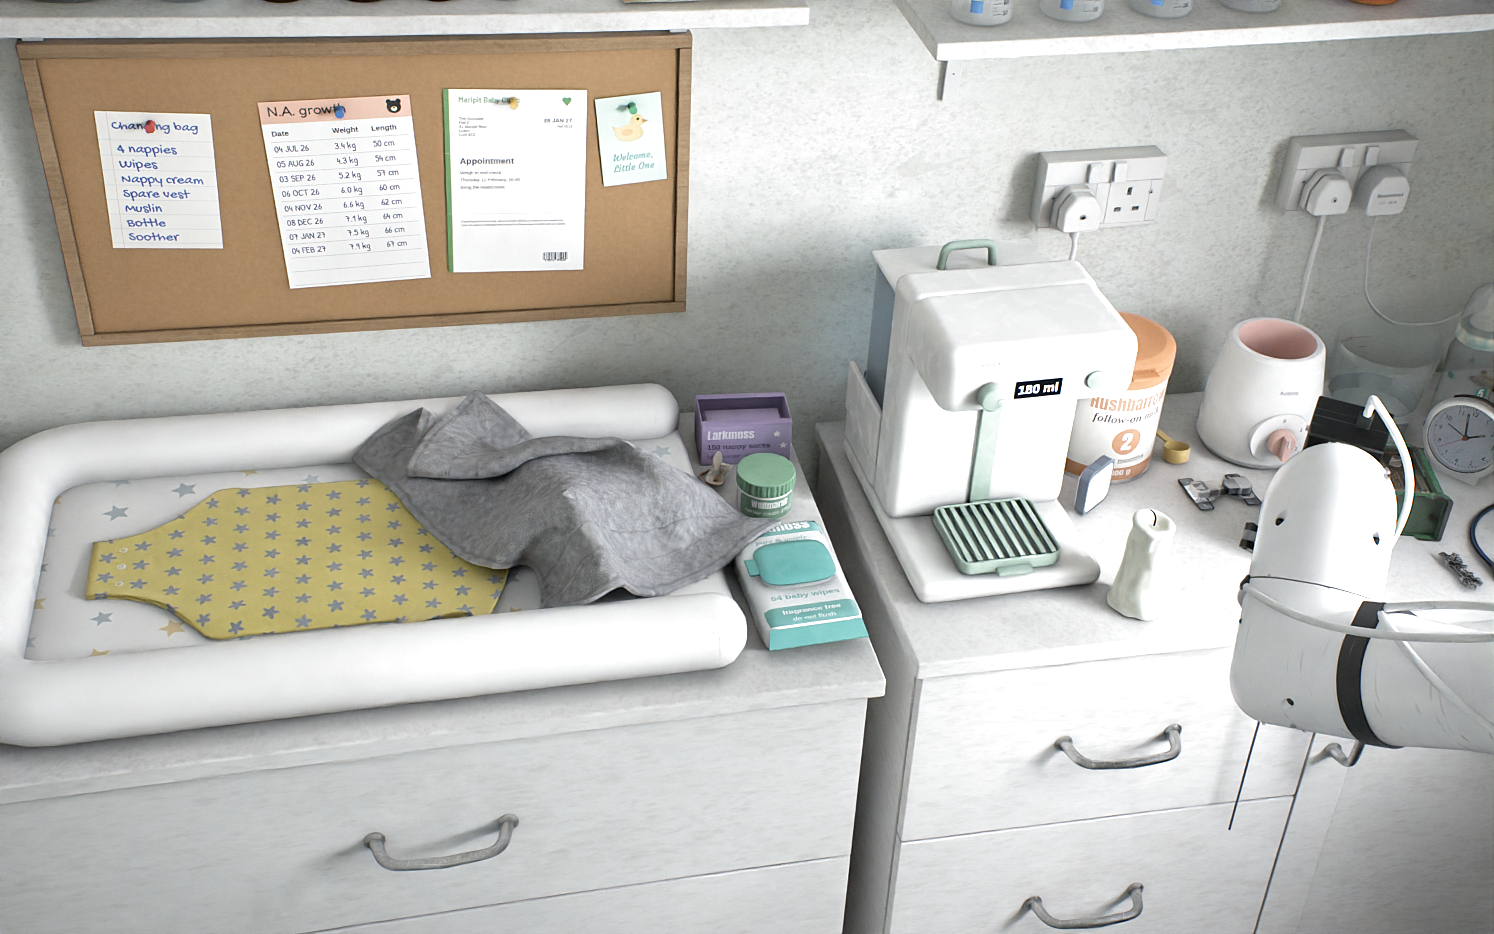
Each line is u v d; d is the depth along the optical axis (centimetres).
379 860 169.1
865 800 210.2
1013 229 207.8
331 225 187.1
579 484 176.9
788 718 174.6
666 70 185.4
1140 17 178.0
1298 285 222.0
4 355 189.5
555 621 166.1
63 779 157.4
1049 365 173.5
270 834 168.1
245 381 197.2
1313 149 206.7
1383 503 143.2
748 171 195.7
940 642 182.7
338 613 171.6
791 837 184.7
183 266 186.4
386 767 166.5
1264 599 141.9
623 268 197.7
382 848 170.0
